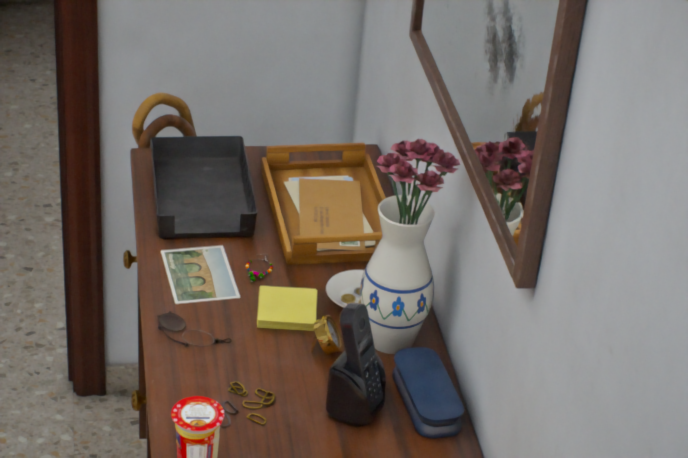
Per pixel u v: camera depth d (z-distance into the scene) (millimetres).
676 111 1365
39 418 3259
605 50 1550
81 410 3292
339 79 2982
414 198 2180
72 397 3327
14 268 3723
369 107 2872
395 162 2059
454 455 2072
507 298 1946
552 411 1764
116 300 3213
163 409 2110
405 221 2121
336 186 2621
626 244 1505
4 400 3301
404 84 2548
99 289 3169
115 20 2834
